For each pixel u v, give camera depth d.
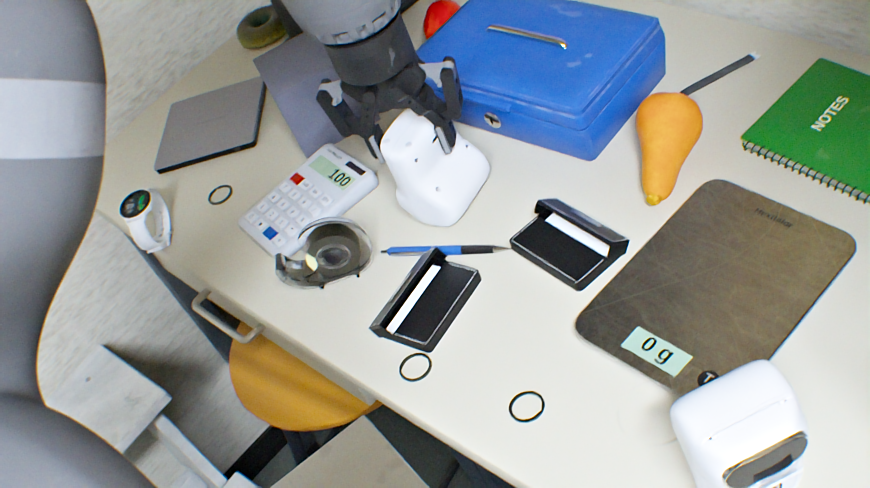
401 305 0.978
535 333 0.911
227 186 1.189
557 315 0.918
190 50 1.419
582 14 1.076
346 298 1.010
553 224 0.985
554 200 0.990
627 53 1.017
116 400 1.349
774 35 1.091
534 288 0.947
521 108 1.030
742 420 0.668
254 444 1.796
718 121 1.025
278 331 1.017
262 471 1.829
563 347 0.892
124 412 1.330
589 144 1.013
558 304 0.926
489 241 1.005
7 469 0.401
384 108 0.948
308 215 1.088
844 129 0.951
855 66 1.022
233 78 1.355
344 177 1.108
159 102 1.374
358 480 0.866
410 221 1.058
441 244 1.022
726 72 1.065
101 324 1.468
